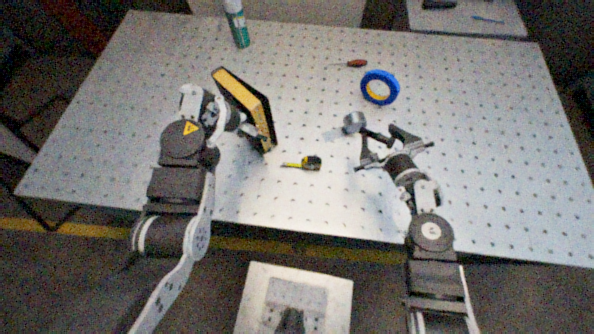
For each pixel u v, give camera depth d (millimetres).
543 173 712
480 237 639
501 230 646
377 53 911
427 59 898
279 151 744
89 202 681
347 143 763
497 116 794
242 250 1289
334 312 768
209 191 346
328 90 840
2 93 1726
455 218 659
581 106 1661
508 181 702
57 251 1291
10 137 1229
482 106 814
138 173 716
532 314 1166
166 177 324
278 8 1053
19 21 1609
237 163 728
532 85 846
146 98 829
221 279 1233
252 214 666
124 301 210
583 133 1574
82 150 748
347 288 795
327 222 660
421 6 1140
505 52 911
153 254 302
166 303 255
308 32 959
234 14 791
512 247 633
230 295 1203
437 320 312
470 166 722
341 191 692
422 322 313
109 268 1256
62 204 1395
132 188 698
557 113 803
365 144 536
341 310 770
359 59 865
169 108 812
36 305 1189
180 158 327
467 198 682
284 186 698
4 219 1360
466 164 724
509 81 854
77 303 207
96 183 704
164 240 298
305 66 886
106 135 770
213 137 352
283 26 974
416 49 919
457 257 1197
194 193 316
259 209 671
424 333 304
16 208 1386
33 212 1349
